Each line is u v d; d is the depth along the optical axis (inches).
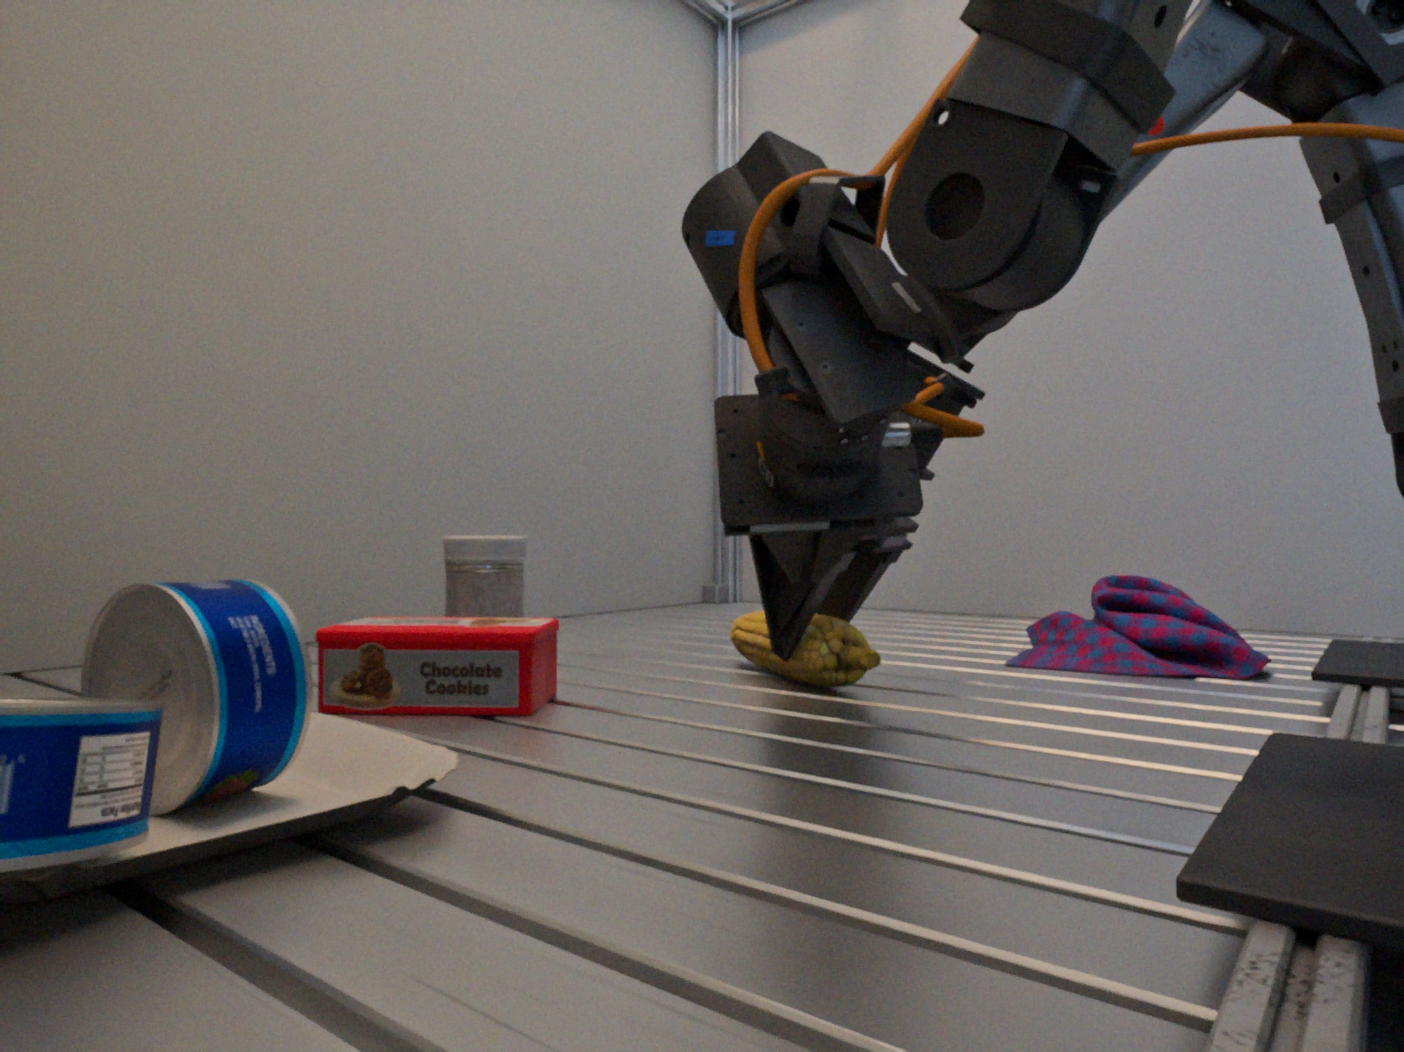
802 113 51.32
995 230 12.52
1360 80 20.66
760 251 15.35
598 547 45.70
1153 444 40.07
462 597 29.50
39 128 27.05
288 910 9.89
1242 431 38.00
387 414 36.25
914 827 12.65
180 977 8.40
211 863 11.29
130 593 13.51
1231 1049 5.82
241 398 31.69
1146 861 11.34
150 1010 7.82
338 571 34.53
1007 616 43.97
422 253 37.61
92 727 9.59
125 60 28.89
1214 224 38.71
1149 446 40.17
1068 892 10.61
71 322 27.66
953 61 45.89
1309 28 20.36
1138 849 11.77
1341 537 35.89
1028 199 12.20
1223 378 38.44
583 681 24.98
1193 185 39.21
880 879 10.76
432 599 37.86
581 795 14.19
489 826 12.70
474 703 20.29
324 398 34.13
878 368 14.48
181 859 10.91
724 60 53.26
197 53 30.62
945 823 12.82
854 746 17.42
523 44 42.05
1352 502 35.69
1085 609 41.75
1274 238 37.37
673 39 50.76
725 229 15.80
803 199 14.91
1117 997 8.23
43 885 9.58
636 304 48.12
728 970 8.53
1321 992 6.54
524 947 9.00
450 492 38.62
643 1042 7.33
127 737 10.02
